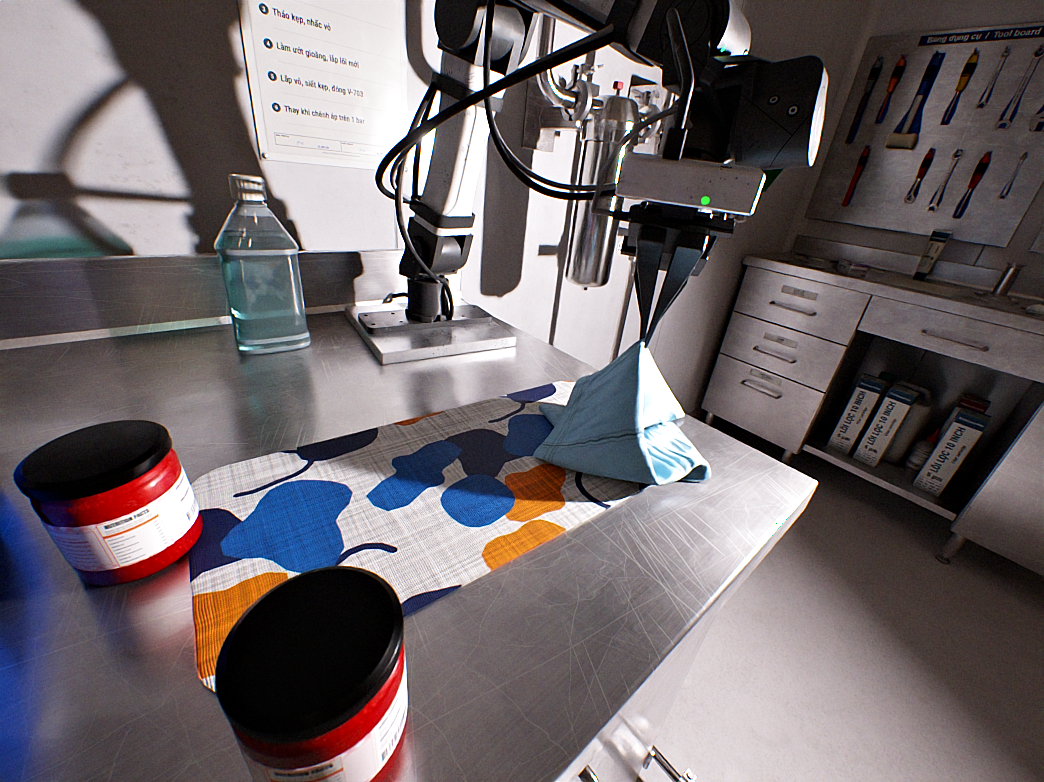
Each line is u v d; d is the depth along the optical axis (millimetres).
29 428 365
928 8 1570
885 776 928
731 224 319
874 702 1070
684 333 1746
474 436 428
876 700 1075
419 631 247
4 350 471
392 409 460
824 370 1656
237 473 343
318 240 713
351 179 708
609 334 1392
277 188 646
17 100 456
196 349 533
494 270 980
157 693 205
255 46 563
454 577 280
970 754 983
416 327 629
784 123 306
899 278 1637
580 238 827
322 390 479
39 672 206
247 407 432
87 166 510
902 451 1711
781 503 390
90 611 235
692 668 1100
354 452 384
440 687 222
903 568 1495
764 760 933
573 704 222
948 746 994
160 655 220
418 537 306
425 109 485
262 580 262
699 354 1930
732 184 265
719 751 940
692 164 267
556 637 253
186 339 556
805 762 937
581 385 462
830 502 1788
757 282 1769
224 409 424
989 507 1382
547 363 617
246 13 544
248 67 567
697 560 319
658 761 845
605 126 731
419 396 491
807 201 1991
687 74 250
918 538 1645
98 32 474
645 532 339
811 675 1116
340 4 603
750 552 332
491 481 370
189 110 549
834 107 1817
